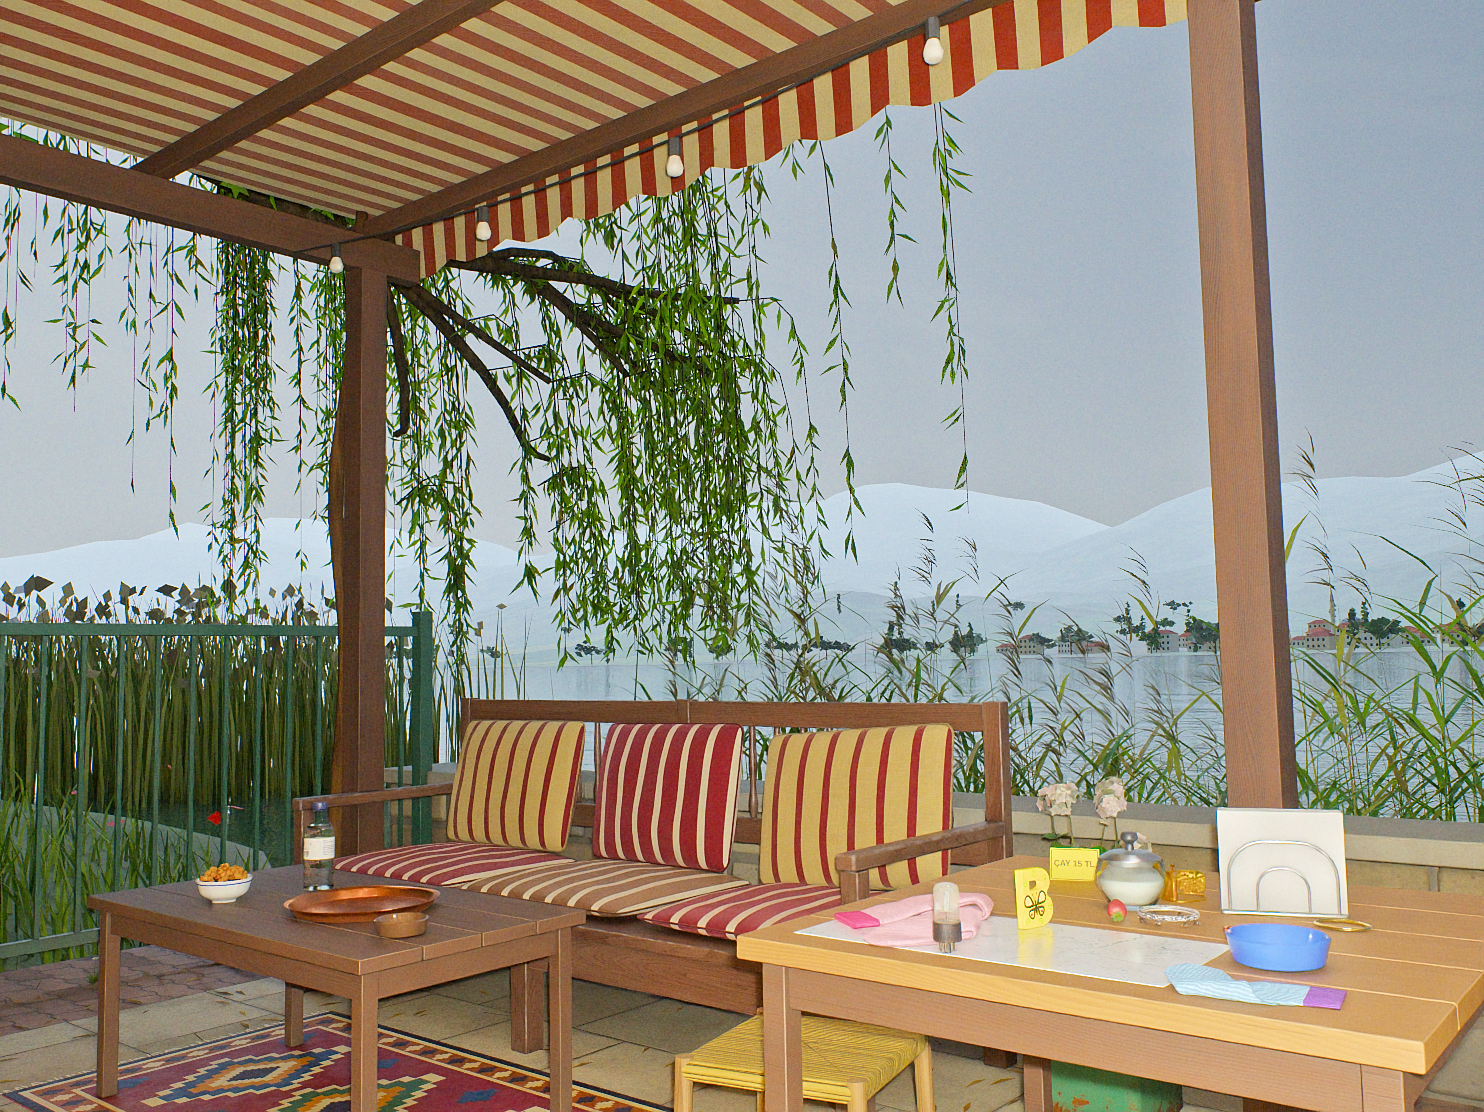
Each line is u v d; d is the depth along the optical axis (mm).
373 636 4250
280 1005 3675
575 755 3919
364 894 2843
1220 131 2451
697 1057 1964
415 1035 3330
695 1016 3480
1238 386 2403
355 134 3736
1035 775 5438
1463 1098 2703
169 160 3733
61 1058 3209
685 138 3722
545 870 3490
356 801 4011
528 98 3544
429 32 2969
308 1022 3472
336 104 3543
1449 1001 1192
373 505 4285
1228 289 2425
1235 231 2422
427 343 10605
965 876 1915
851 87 3344
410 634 4999
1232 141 2435
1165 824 3105
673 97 3476
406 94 3519
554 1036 2623
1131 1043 1256
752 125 3556
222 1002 3711
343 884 3029
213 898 2802
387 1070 3046
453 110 3629
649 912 3011
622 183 3886
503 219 4247
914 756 3114
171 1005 3698
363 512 4254
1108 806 2635
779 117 3499
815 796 3251
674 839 3505
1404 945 1418
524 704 4194
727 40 3227
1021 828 3350
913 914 1574
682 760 3555
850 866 2562
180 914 2694
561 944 2632
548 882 3326
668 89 3480
